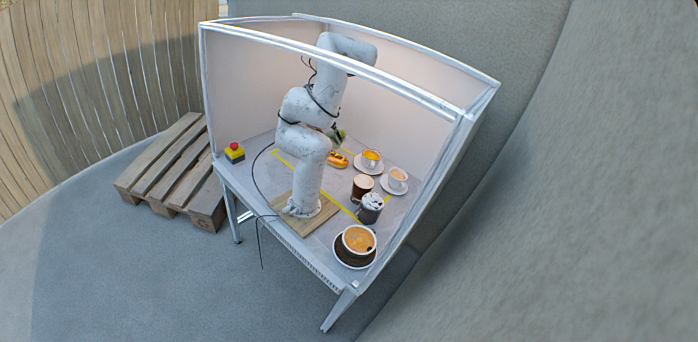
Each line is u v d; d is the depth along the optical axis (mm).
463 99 807
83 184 1565
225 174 958
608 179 108
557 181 219
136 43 1469
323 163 696
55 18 712
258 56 901
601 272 78
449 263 596
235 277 1369
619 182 91
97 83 1375
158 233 1455
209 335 1079
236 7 1837
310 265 757
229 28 524
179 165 1685
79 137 1464
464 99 804
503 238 317
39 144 1106
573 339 71
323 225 852
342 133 1237
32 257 918
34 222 1111
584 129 186
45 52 798
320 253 769
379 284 1493
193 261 1379
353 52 570
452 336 243
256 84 990
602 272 77
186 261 1366
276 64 1000
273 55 954
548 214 204
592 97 180
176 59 1891
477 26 796
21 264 823
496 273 258
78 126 1408
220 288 1297
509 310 167
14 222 994
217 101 889
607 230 89
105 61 1328
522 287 172
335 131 1183
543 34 599
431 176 361
